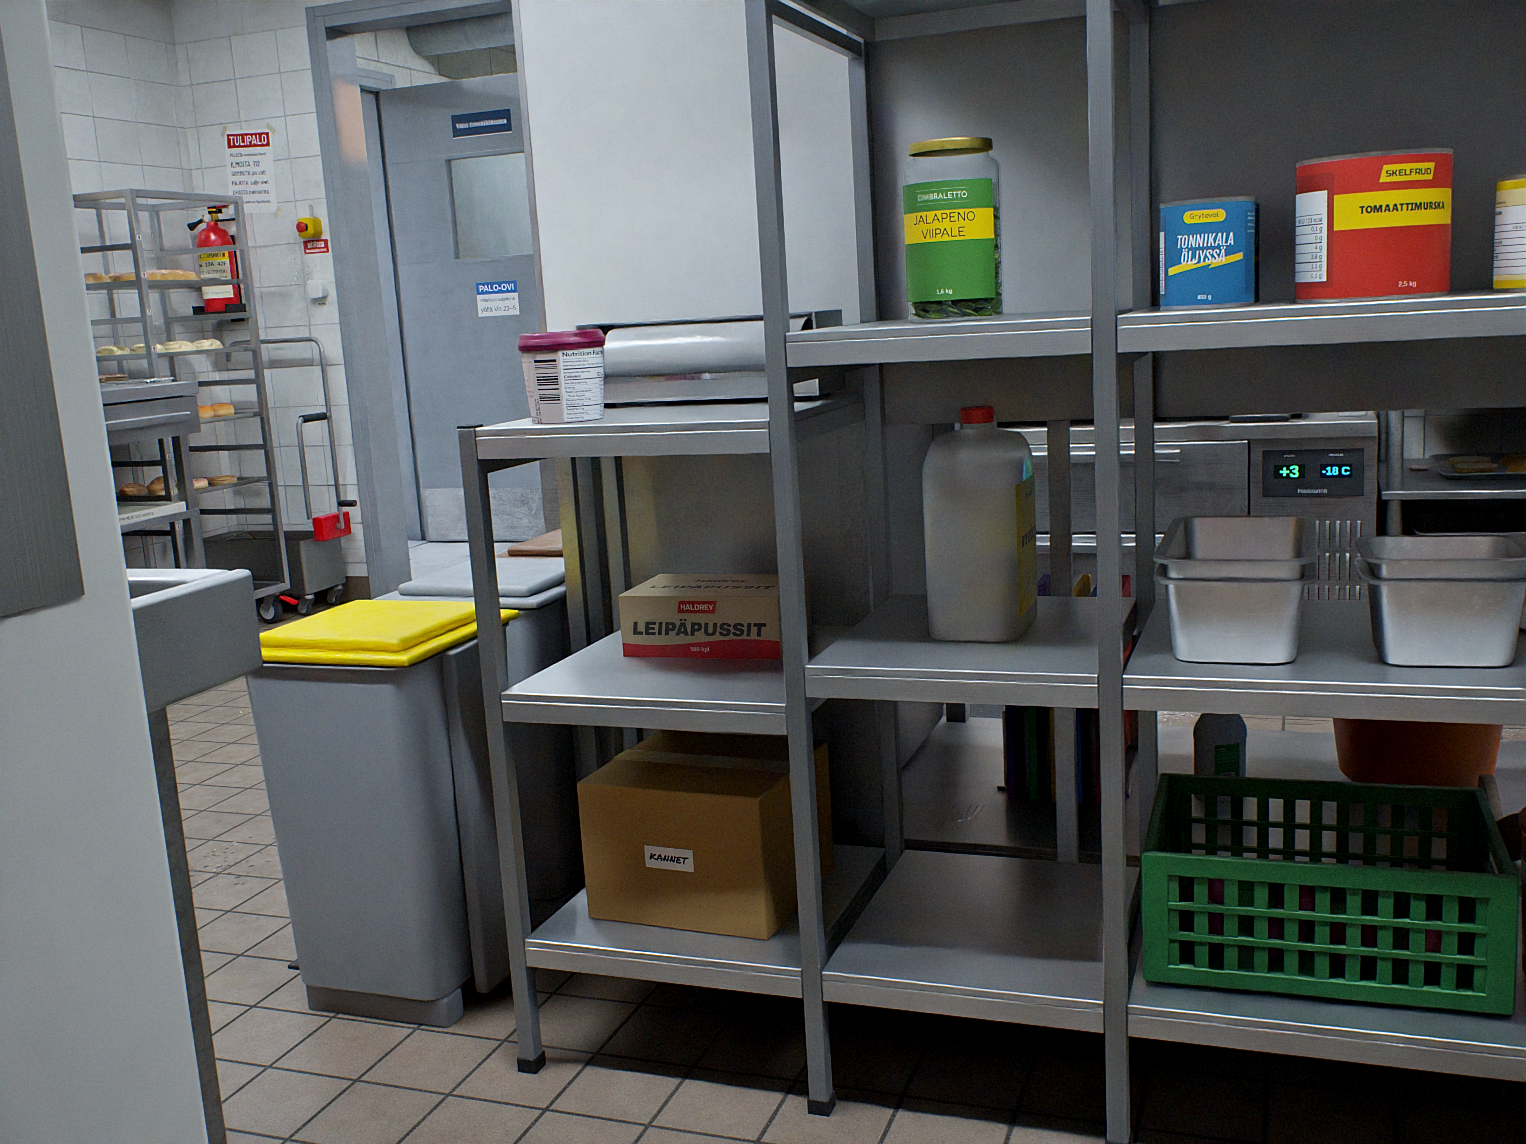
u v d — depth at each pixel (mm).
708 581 2121
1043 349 1591
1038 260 1991
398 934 2139
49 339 500
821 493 2237
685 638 2037
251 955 2459
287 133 5273
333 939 2185
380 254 6761
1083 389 2004
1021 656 1743
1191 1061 1949
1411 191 1478
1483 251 1804
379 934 2152
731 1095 1934
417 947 2134
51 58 501
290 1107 1971
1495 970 1608
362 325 5340
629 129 2157
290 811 2156
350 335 5330
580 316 2244
